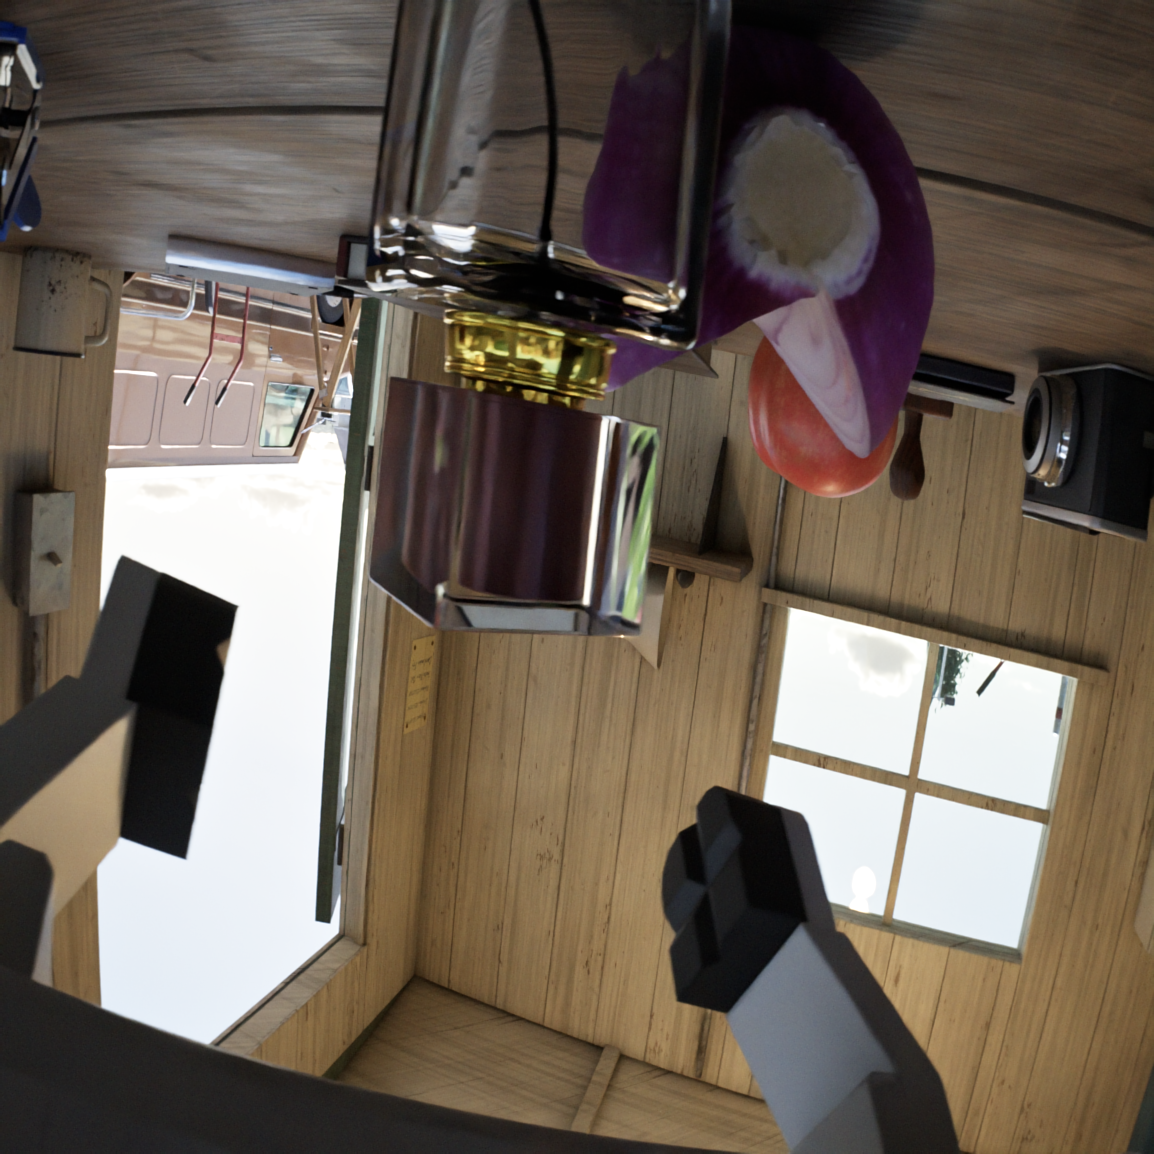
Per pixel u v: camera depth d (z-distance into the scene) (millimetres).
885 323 145
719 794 123
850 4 149
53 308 861
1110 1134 1967
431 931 2476
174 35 216
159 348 6688
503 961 2418
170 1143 54
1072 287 296
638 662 2253
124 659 86
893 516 2053
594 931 2335
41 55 230
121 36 216
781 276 134
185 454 7284
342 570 2120
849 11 152
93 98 279
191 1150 54
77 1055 54
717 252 137
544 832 2356
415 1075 2167
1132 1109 1947
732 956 116
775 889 114
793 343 178
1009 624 1990
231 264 680
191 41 220
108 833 90
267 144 329
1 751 72
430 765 2433
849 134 139
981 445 1983
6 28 200
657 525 2218
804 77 144
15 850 67
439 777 2433
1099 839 1951
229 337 5218
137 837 94
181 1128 55
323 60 230
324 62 232
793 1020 114
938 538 2026
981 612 2007
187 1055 59
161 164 384
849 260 133
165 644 90
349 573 2122
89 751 78
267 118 291
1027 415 470
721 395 2150
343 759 2234
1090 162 183
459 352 117
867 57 169
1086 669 1914
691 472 2183
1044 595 1961
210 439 7556
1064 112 163
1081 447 435
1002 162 203
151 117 302
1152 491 409
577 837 2331
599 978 2341
